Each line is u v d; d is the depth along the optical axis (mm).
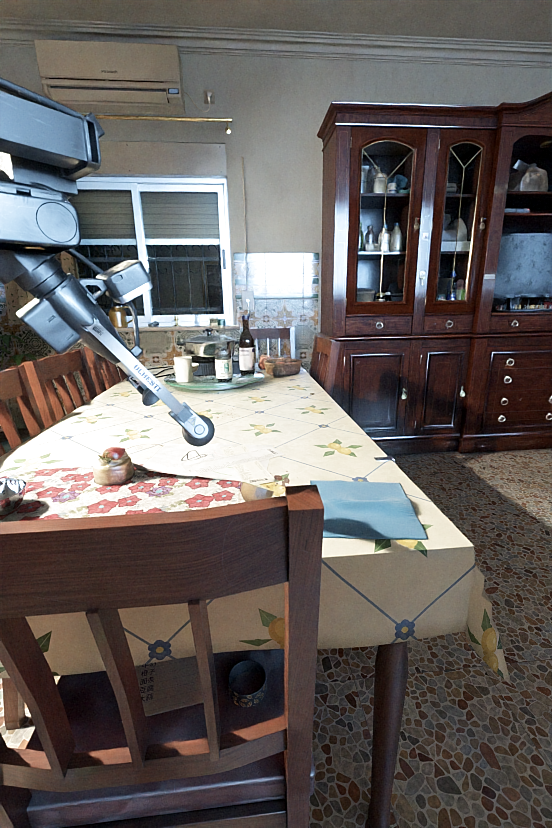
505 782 899
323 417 1195
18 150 293
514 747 969
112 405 1385
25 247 333
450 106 2232
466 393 2764
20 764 431
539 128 2312
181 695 637
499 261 2655
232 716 605
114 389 1654
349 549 552
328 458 878
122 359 410
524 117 2282
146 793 511
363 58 2495
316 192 2696
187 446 966
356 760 947
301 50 2445
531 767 927
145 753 439
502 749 965
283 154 2612
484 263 2501
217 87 2473
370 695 1103
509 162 2342
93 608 325
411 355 2663
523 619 1358
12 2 2094
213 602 533
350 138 2265
